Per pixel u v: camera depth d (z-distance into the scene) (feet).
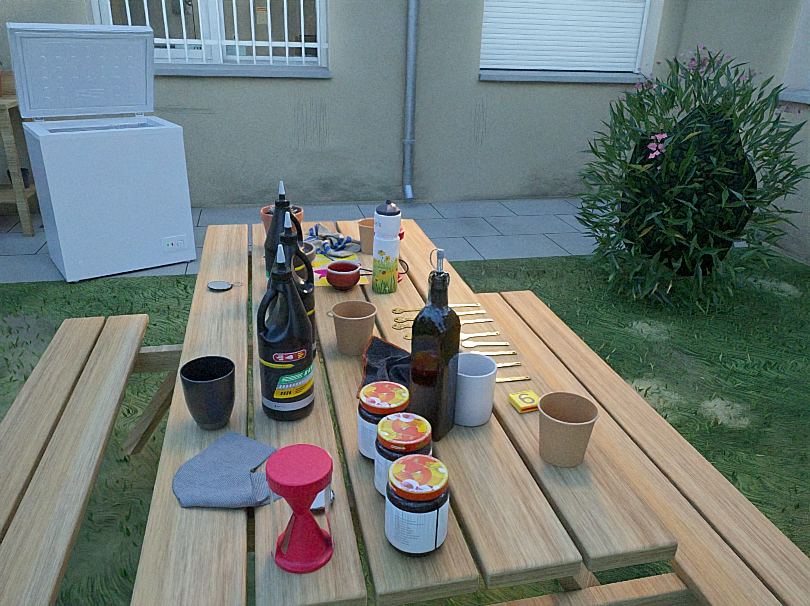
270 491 2.355
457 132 16.641
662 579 3.820
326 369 3.939
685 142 10.134
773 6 13.932
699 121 10.372
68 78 11.252
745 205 10.377
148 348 6.274
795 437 7.630
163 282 11.453
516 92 16.574
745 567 3.798
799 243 13.649
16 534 3.851
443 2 15.295
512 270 12.613
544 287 11.674
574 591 3.716
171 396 6.628
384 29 15.236
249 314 10.324
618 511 2.825
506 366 3.997
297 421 3.382
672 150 10.081
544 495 3.001
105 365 5.746
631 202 10.858
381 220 4.796
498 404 3.599
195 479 2.910
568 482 2.996
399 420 2.828
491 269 12.557
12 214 15.002
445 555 2.557
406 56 15.596
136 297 10.803
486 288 11.693
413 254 5.921
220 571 2.446
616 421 5.241
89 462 4.493
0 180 14.658
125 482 6.412
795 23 13.399
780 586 3.675
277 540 2.573
